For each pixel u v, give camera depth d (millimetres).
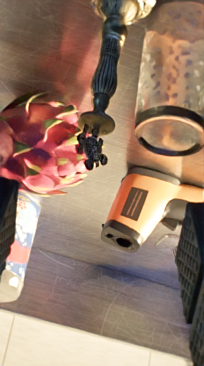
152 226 655
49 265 896
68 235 852
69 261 909
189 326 925
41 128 554
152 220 653
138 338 890
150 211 654
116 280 920
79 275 905
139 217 647
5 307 848
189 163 660
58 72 570
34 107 574
